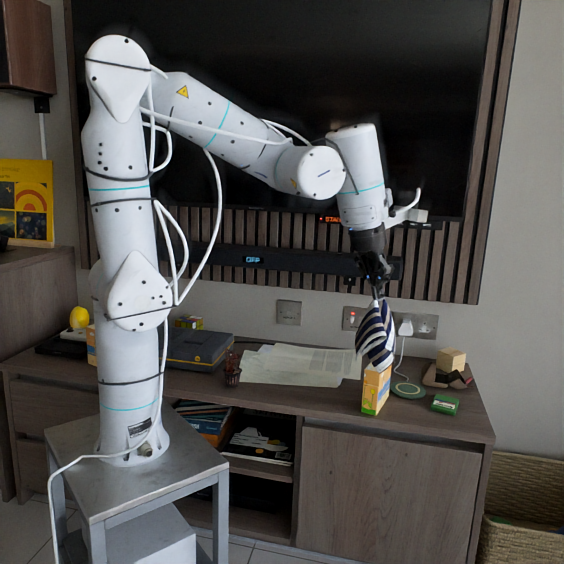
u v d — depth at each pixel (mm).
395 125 1344
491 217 1442
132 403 964
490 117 1360
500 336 1518
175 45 1432
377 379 1186
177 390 1310
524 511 1565
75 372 1393
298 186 891
